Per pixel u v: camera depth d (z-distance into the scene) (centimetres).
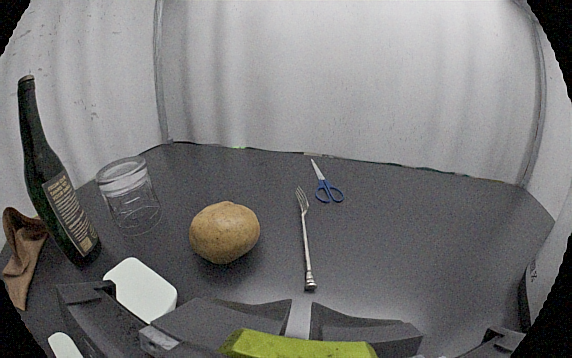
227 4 35.0
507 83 20.7
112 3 22.3
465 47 23.5
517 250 10.3
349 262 17.4
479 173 34.2
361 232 21.6
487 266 11.4
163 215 23.6
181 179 34.0
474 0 15.0
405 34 29.3
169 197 28.0
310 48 37.6
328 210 26.2
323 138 46.2
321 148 47.5
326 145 46.8
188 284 14.3
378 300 12.7
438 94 32.5
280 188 31.9
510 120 24.3
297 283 15.4
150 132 52.2
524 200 20.2
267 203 27.8
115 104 36.2
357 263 17.2
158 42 41.8
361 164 42.1
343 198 28.3
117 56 31.8
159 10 36.6
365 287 14.3
